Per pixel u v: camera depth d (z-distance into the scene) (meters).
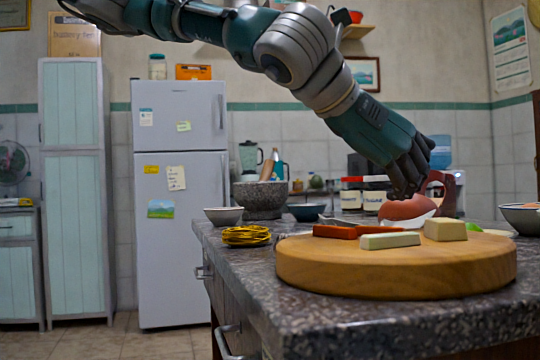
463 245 0.420
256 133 3.722
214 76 3.662
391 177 0.546
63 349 2.638
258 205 1.209
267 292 0.414
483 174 4.148
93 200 3.063
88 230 3.054
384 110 0.547
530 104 3.675
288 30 0.479
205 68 3.207
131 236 3.511
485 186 4.150
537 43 3.537
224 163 2.951
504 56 3.948
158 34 0.624
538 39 3.521
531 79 3.645
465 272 0.366
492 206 4.163
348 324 0.316
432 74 4.059
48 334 2.922
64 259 3.020
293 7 0.496
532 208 0.668
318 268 0.399
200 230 1.025
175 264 2.933
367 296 0.374
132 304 3.504
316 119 3.828
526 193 3.770
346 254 0.397
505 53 3.932
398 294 0.366
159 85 2.930
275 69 0.494
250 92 3.720
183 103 2.959
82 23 3.193
